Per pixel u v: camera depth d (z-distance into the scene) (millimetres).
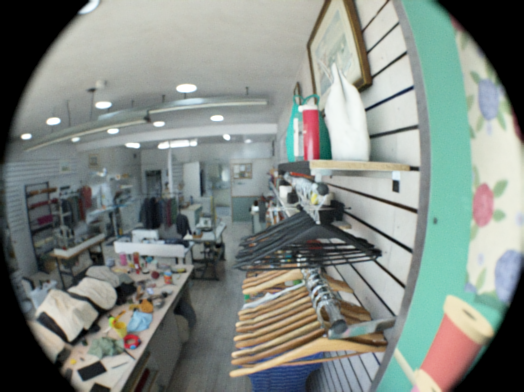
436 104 241
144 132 4893
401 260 547
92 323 1241
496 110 134
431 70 231
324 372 1158
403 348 301
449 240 236
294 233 614
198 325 2695
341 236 590
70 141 4192
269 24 1156
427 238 288
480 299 160
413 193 500
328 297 470
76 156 4891
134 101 2485
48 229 3797
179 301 2491
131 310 1606
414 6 207
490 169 160
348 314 660
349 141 538
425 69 244
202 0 847
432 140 266
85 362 881
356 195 886
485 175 169
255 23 1142
